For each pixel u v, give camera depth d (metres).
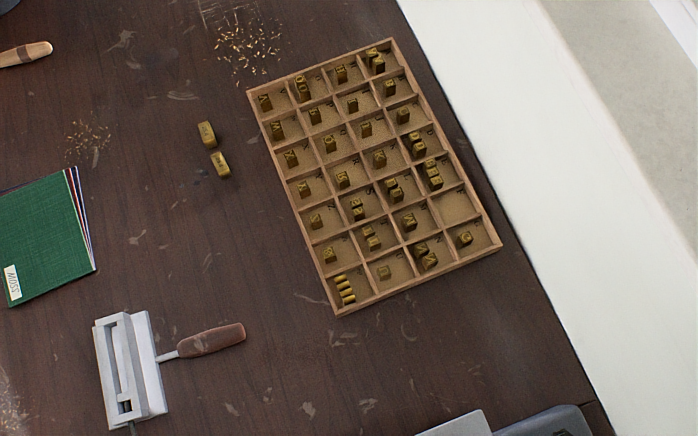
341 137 0.654
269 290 0.602
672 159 0.323
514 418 0.548
